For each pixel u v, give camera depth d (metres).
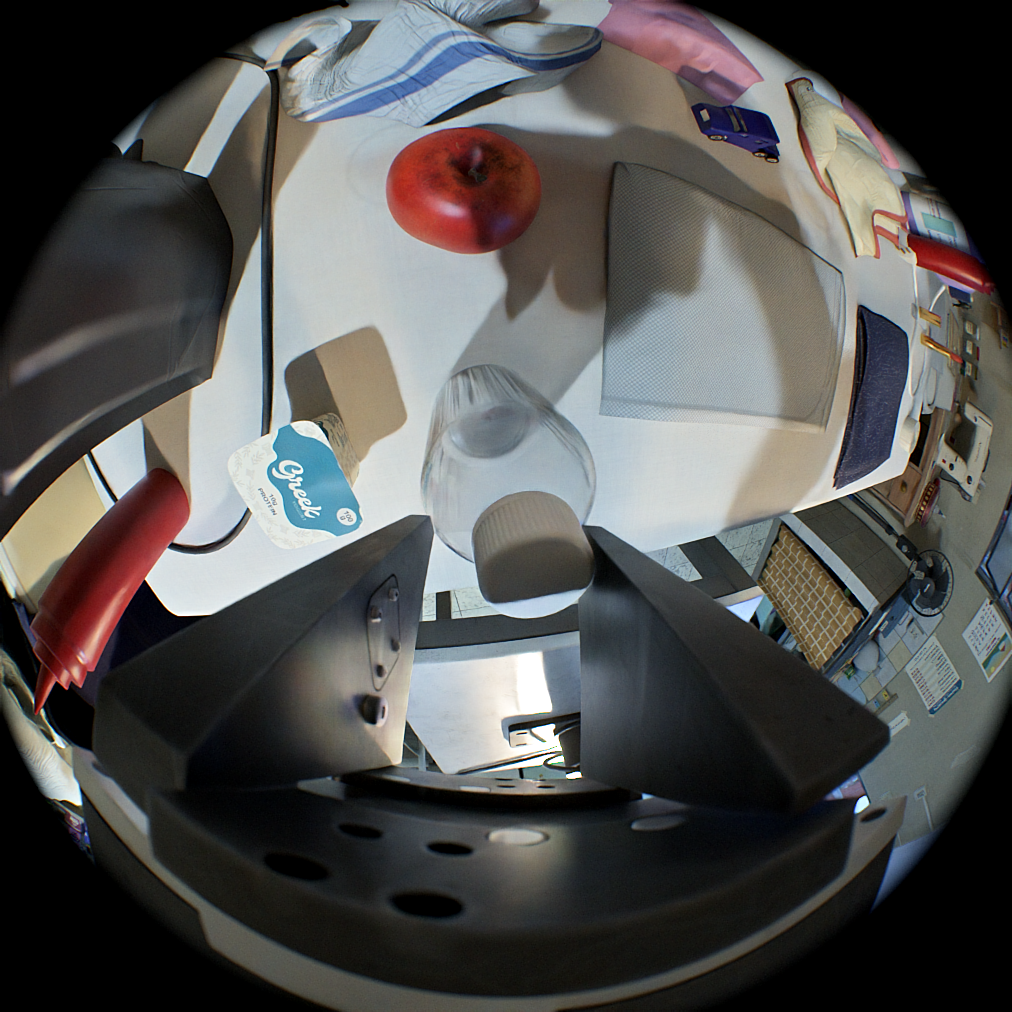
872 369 0.181
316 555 0.228
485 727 0.367
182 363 0.111
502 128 0.097
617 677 0.059
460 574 0.257
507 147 0.077
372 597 0.058
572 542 0.077
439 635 0.299
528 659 0.288
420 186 0.082
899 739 0.572
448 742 0.386
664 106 0.078
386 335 0.159
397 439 0.193
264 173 0.082
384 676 0.060
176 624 0.301
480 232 0.102
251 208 0.095
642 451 0.221
